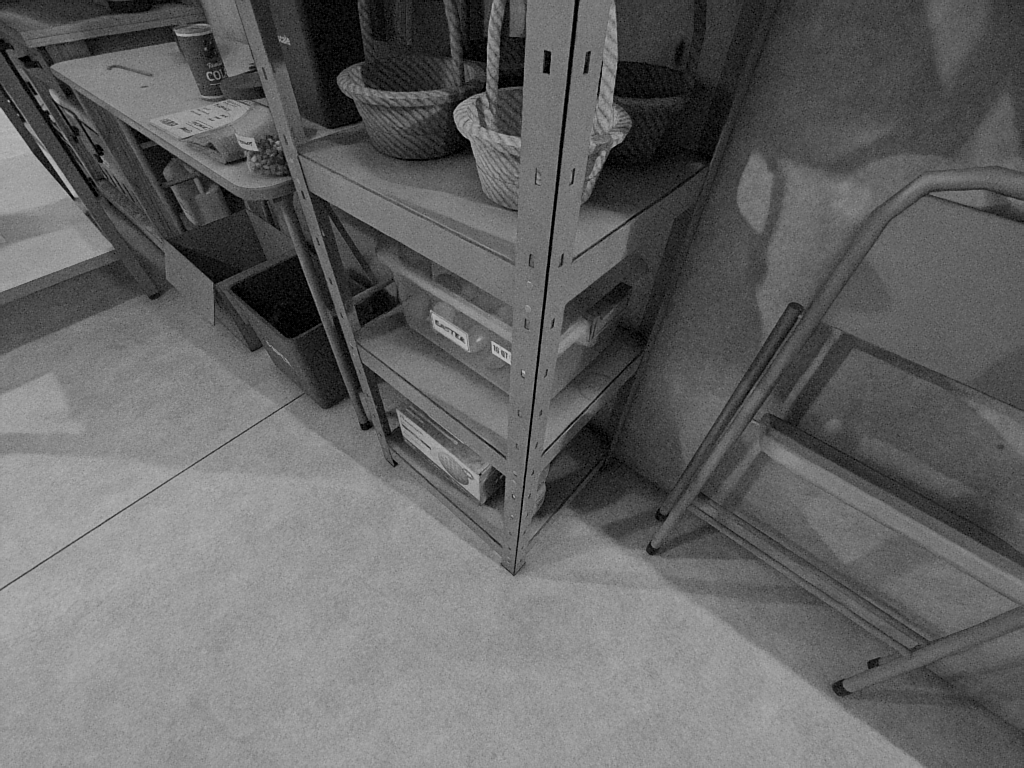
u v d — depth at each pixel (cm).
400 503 111.4
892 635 90.4
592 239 45.8
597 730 81.6
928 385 61.3
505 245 44.7
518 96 52.3
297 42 72.2
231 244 157.1
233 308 133.0
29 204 164.3
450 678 86.8
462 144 59.9
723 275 72.7
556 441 71.0
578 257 43.7
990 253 43.0
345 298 81.8
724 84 55.8
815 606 96.6
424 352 83.7
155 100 91.5
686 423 96.7
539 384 51.9
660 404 98.8
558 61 28.3
